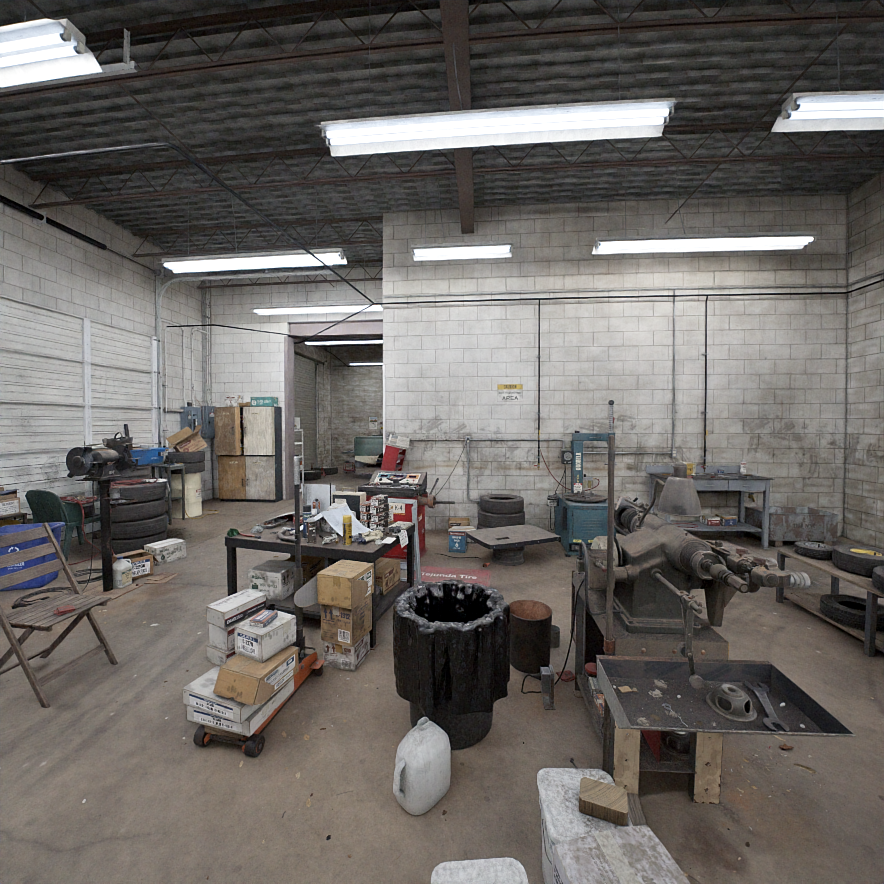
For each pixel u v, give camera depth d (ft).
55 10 9.295
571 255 18.097
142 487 15.139
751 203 17.288
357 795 5.267
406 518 14.805
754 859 4.365
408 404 18.989
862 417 16.349
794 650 8.586
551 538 14.186
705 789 5.080
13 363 15.153
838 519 17.260
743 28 9.771
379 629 9.713
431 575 13.201
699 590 11.875
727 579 4.242
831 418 17.200
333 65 11.130
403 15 9.603
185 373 24.593
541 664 7.956
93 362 18.350
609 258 17.940
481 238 18.466
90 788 5.261
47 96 11.868
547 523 18.500
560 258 18.148
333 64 11.097
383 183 16.681
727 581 4.235
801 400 17.295
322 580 7.971
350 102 12.476
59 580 12.536
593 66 11.020
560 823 3.829
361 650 8.343
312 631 9.600
